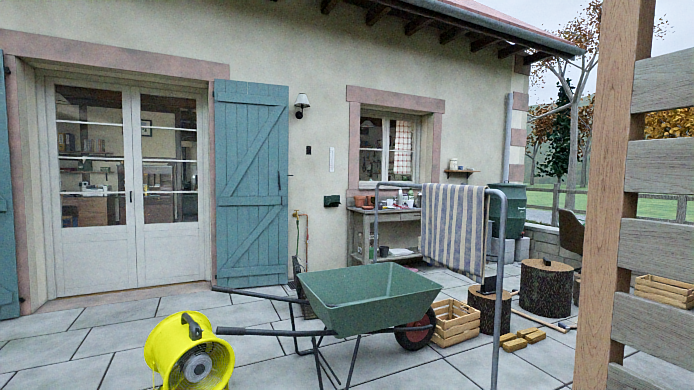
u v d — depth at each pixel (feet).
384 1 11.111
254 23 10.875
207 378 5.480
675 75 2.226
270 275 11.313
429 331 7.525
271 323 8.660
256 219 11.007
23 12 8.340
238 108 10.540
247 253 11.005
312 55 11.861
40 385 6.007
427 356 7.207
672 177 2.249
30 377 6.229
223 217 10.669
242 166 10.669
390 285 7.920
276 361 6.909
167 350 5.377
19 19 8.318
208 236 11.734
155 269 11.144
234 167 10.649
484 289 8.476
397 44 13.450
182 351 5.058
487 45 14.527
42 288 9.526
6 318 8.460
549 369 6.808
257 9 10.882
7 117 8.236
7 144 8.228
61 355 6.977
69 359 6.860
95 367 6.579
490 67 15.948
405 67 13.718
